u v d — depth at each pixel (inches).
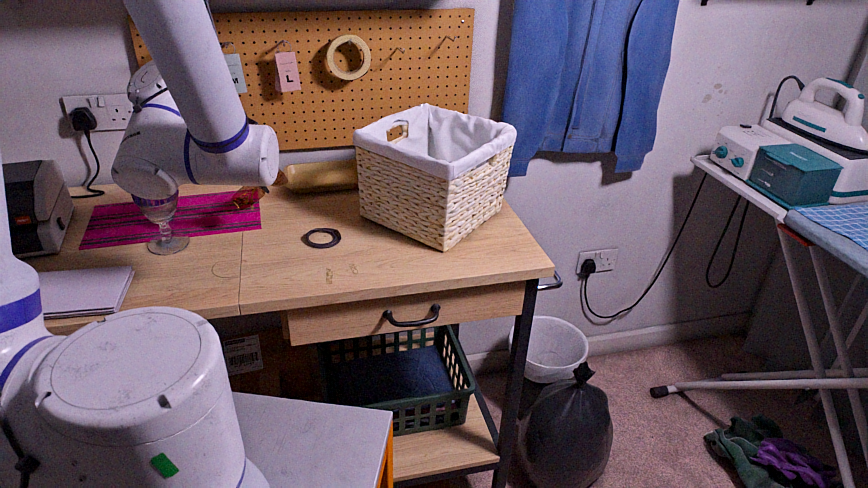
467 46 57.44
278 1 51.88
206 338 21.31
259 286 42.75
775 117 72.40
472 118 51.24
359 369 65.20
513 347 52.05
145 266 44.51
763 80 68.96
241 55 52.84
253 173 35.52
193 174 35.62
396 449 59.86
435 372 65.24
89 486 19.45
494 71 60.31
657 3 57.20
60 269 43.82
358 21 53.71
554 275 50.25
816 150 59.61
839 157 57.35
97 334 21.31
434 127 53.12
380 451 30.56
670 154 71.52
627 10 57.59
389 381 63.65
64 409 18.26
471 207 48.28
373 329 45.94
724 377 82.08
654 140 67.68
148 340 21.12
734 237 82.08
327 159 61.06
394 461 58.60
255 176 35.69
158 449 19.13
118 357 20.32
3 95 50.50
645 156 70.77
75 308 38.86
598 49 58.86
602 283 80.58
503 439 57.89
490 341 81.35
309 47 53.90
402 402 57.73
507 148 49.24
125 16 49.58
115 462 18.76
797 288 61.50
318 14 52.56
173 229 49.13
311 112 57.21
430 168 43.71
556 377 69.21
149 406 18.49
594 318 83.98
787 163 56.84
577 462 62.16
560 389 63.27
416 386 63.19
